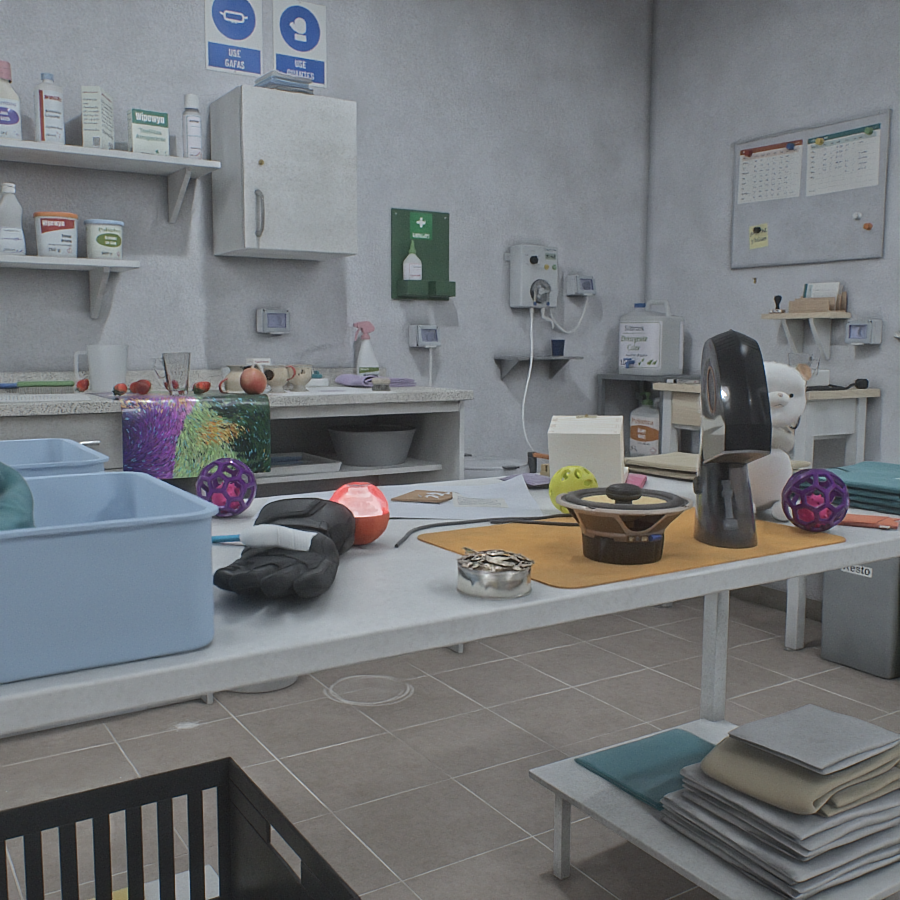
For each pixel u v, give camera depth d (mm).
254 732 2593
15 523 809
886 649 3007
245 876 1348
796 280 3637
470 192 3774
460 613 930
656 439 4010
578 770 1927
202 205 3212
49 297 2985
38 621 740
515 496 1624
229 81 3219
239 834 1359
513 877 1898
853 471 1693
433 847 2009
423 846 2013
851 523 1374
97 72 2995
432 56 3623
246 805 1326
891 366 3327
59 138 2813
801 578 3271
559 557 1161
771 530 1332
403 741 2538
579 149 4042
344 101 3126
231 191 3065
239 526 1357
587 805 1782
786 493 1318
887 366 3340
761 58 3714
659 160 4203
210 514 808
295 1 3312
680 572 1098
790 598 3298
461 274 3789
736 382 1182
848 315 3440
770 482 1397
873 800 1606
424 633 904
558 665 3138
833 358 3521
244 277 3315
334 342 3523
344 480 3602
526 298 3867
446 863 1948
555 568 1105
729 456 1201
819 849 1496
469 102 3730
